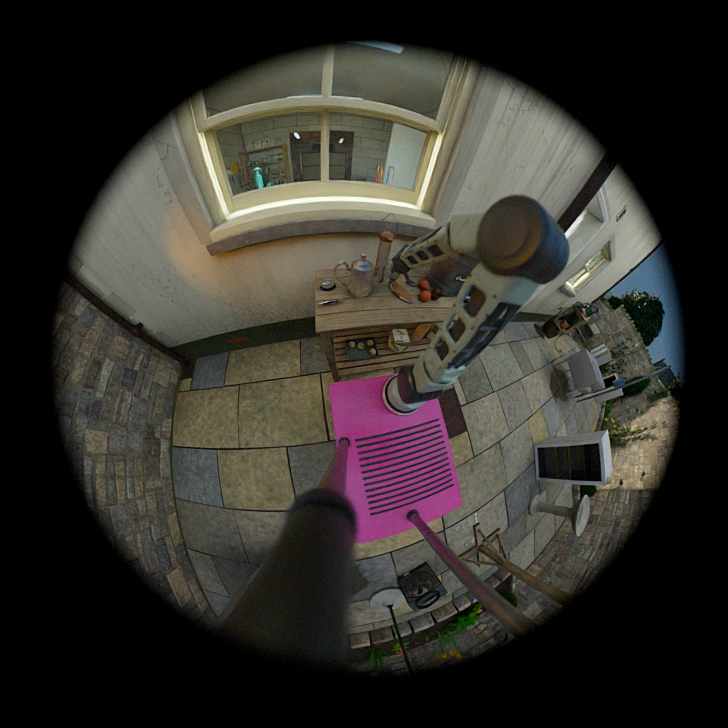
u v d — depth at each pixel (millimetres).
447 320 281
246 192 400
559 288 1290
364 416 635
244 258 610
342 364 1230
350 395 667
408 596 379
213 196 297
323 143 307
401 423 638
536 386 1593
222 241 449
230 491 754
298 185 462
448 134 239
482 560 588
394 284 776
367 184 530
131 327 432
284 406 1159
